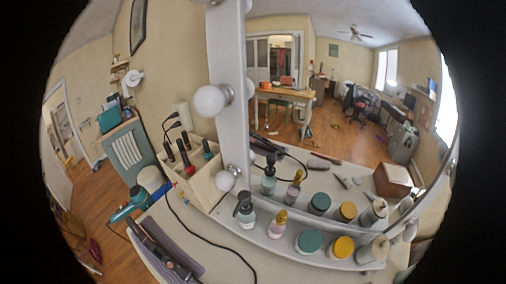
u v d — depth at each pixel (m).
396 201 0.115
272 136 0.213
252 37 0.145
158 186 0.950
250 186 0.323
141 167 1.064
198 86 0.359
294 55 0.133
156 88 0.526
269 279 0.187
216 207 0.350
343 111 0.134
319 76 0.131
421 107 0.052
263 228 0.292
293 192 0.252
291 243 0.247
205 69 0.313
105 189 1.018
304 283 0.159
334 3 0.067
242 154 0.263
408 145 0.084
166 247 0.239
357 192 0.167
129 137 0.857
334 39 0.097
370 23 0.056
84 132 1.057
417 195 0.073
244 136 0.235
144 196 0.344
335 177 0.182
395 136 0.097
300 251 0.206
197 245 0.267
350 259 0.158
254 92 0.190
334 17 0.080
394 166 0.109
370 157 0.133
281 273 0.198
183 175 0.308
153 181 0.893
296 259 0.209
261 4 0.110
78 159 1.270
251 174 0.294
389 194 0.124
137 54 0.515
